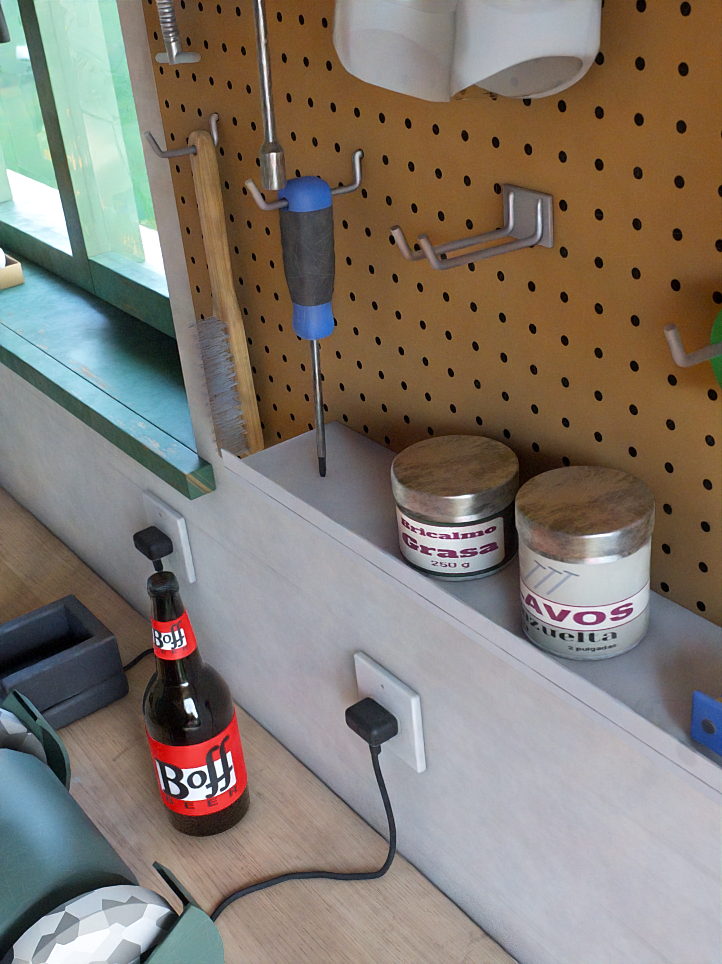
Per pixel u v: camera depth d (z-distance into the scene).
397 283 0.783
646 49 0.556
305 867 1.150
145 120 1.038
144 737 1.333
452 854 1.071
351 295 0.833
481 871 1.038
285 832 1.191
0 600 1.597
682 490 0.641
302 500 0.785
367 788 1.169
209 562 1.290
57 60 1.405
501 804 0.967
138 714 1.368
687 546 0.653
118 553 1.533
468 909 1.085
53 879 0.853
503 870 1.005
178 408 1.306
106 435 1.318
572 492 0.635
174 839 1.197
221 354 0.964
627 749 0.802
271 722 1.313
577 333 0.662
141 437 1.253
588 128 0.602
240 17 0.820
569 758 0.863
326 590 1.084
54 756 1.085
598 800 0.852
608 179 0.603
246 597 1.242
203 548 1.290
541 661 0.628
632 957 0.891
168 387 1.356
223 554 1.250
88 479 1.523
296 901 1.115
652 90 0.561
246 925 1.097
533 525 0.613
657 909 0.842
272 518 1.122
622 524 0.603
